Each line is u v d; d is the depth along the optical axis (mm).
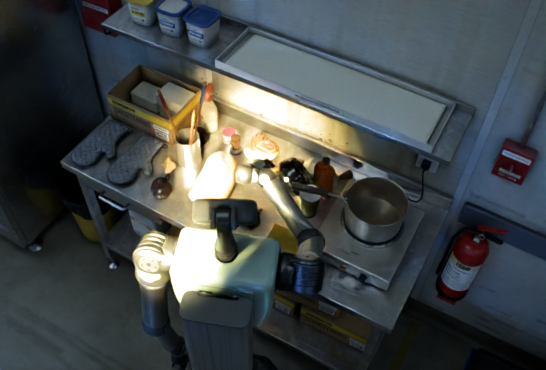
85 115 3200
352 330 2630
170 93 2664
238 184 2512
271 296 1691
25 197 3023
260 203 2450
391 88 2114
